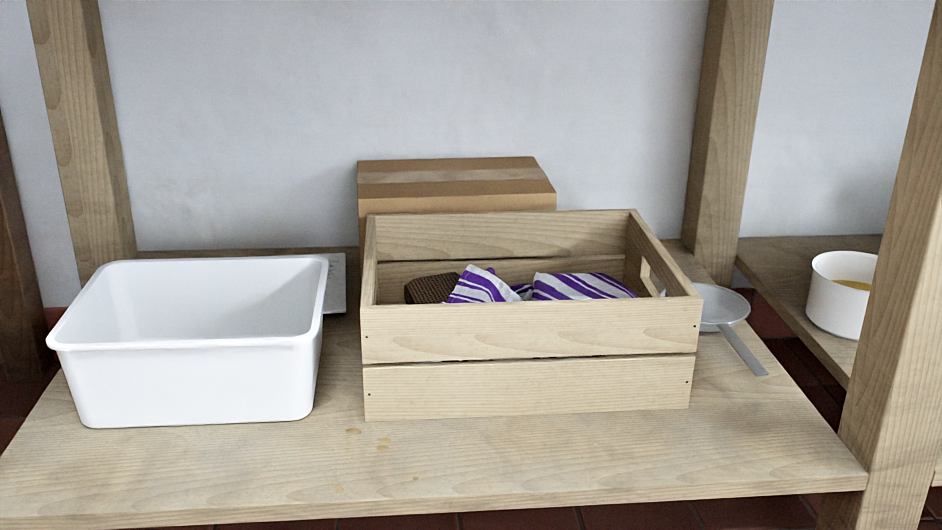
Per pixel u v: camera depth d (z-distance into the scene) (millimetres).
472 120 1299
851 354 1059
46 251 1324
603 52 1274
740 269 1327
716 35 1218
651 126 1329
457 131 1304
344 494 806
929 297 763
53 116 1158
